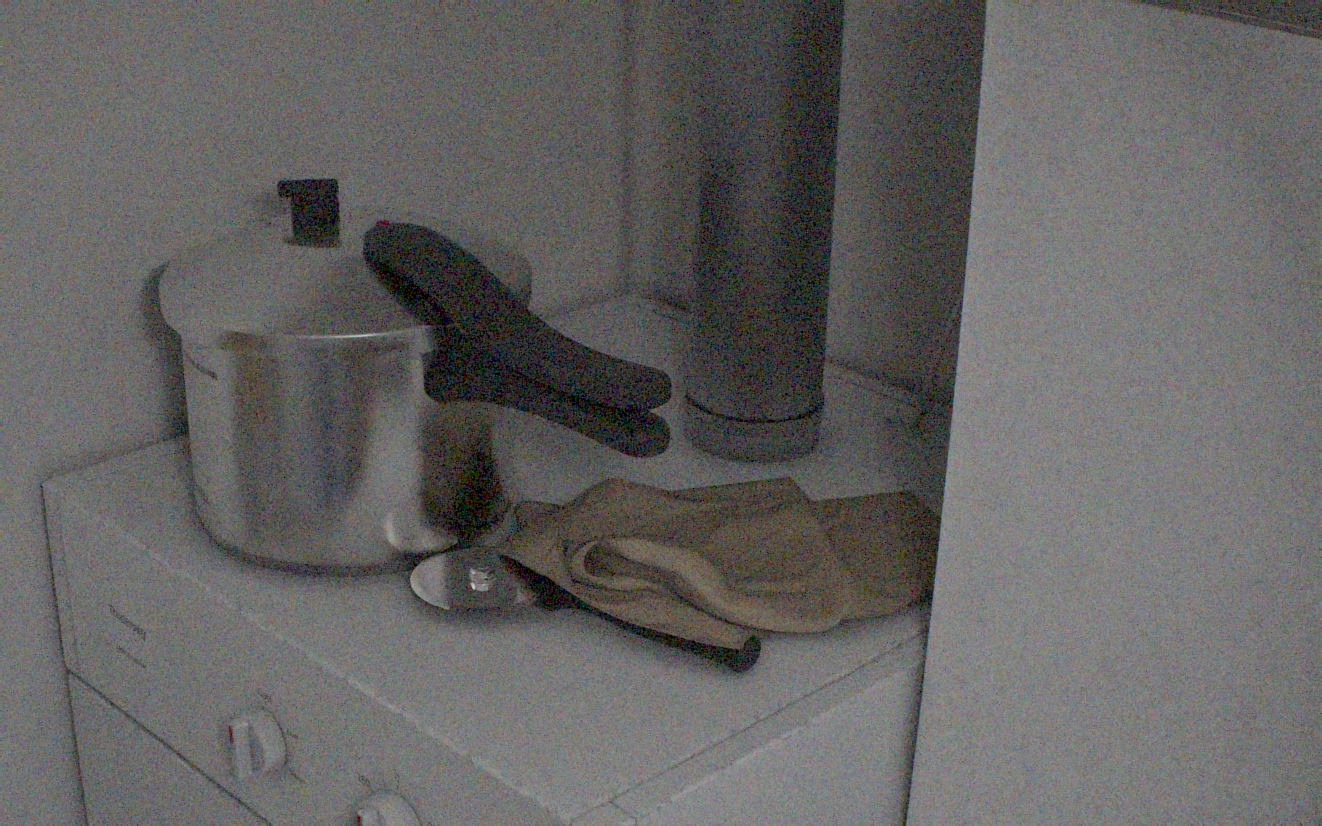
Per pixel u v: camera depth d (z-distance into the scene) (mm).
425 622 1160
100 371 1382
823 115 1249
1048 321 950
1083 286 926
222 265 1192
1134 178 883
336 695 1119
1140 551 949
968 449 1019
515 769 1014
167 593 1253
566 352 1081
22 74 1255
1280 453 865
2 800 1460
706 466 1353
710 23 1238
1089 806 1026
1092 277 920
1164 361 902
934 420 1419
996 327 978
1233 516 897
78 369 1369
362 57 1433
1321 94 790
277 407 1162
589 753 1026
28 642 1425
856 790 1105
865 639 1127
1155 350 904
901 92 1397
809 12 1209
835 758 1077
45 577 1414
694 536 1239
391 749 1089
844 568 1150
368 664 1117
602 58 1593
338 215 1230
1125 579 962
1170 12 837
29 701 1444
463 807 1048
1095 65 879
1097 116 888
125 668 1344
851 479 1328
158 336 1404
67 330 1351
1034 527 999
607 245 1676
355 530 1192
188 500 1324
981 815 1094
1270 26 805
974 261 976
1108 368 930
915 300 1452
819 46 1223
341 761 1139
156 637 1287
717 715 1056
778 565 1182
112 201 1337
